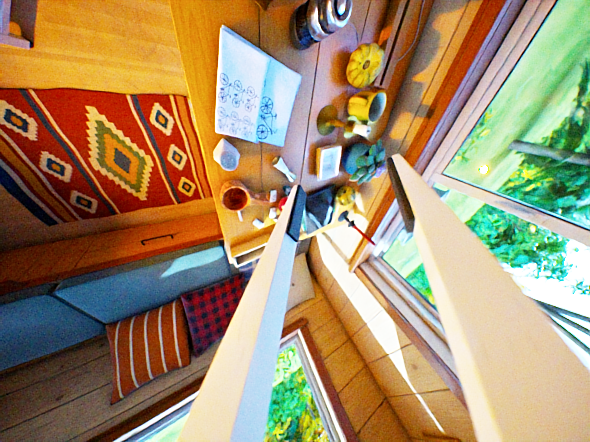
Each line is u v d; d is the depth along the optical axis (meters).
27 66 0.526
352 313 1.045
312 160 0.540
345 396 0.871
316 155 0.528
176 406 0.764
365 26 0.380
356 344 1.062
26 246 0.793
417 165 0.539
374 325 0.875
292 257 0.068
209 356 0.941
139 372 0.778
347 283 1.039
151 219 1.049
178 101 0.789
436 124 0.454
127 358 0.773
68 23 0.524
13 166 0.629
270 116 0.386
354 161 0.537
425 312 0.692
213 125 0.344
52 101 0.594
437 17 0.430
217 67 0.294
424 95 0.496
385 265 0.876
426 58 0.472
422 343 0.620
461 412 0.538
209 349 0.968
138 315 0.868
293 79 0.360
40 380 0.747
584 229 0.331
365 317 0.934
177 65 0.722
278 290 0.056
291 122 0.428
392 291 0.791
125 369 0.760
